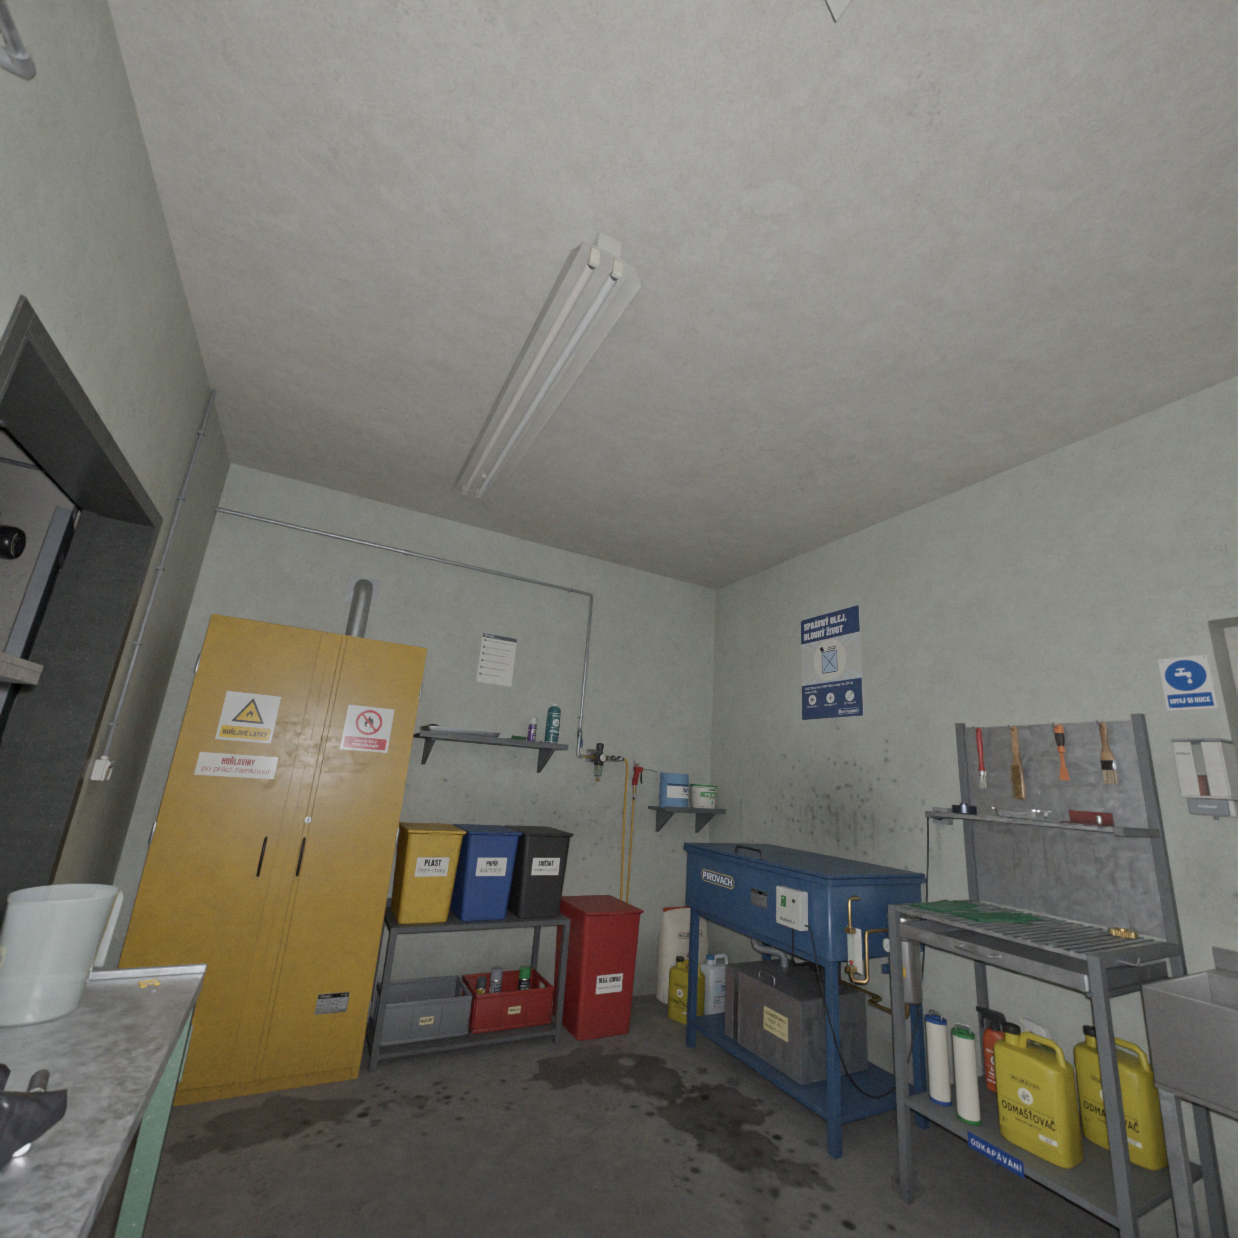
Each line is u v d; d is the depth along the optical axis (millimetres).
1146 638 2011
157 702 2572
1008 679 2397
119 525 2014
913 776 2694
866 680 3029
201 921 2192
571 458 2730
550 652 3653
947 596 2709
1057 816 2116
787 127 1298
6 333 1063
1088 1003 1965
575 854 3467
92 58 1147
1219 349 1819
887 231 1521
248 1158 1831
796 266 1643
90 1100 581
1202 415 1985
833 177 1397
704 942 3570
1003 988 2201
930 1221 1770
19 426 1469
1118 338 1807
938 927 2150
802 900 2300
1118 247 1515
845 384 2104
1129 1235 1377
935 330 1831
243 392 2403
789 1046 2385
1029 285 1647
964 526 2698
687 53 1178
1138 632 2035
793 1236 1674
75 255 1236
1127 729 1980
